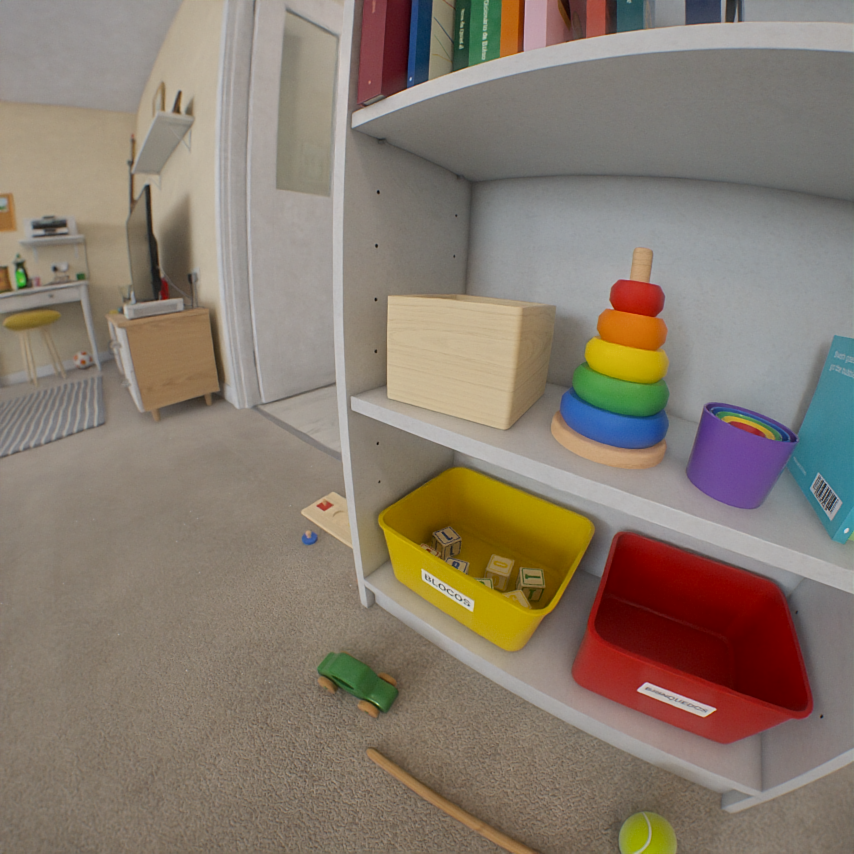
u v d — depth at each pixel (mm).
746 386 319
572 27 200
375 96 232
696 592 398
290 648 460
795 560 154
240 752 298
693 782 255
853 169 139
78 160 1592
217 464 957
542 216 411
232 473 919
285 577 599
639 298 236
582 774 295
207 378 1340
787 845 150
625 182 330
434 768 313
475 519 625
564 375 471
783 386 289
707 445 219
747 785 192
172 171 1343
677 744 257
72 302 1964
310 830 230
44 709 251
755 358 303
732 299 302
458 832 242
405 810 264
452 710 390
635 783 272
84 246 1900
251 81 868
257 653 441
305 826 233
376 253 357
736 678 306
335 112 1182
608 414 260
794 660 227
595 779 286
